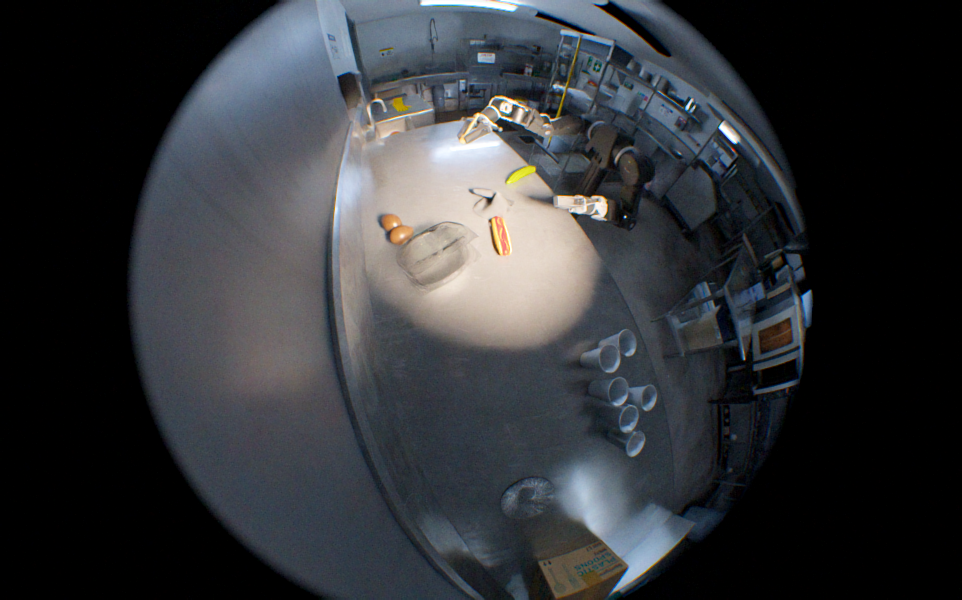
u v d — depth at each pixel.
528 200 0.657
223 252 0.100
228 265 0.107
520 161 0.764
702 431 0.833
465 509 0.289
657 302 1.490
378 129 1.117
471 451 0.359
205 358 0.057
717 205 1.156
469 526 0.263
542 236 0.593
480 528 0.260
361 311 0.414
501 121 2.782
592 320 0.487
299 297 0.238
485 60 1.768
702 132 0.858
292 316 0.210
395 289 0.510
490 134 0.871
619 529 0.188
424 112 1.236
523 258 0.557
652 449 0.315
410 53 1.661
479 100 2.531
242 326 0.116
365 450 0.224
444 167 0.726
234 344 0.098
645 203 2.128
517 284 0.524
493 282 0.525
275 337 0.164
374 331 0.451
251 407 0.090
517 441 0.369
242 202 0.127
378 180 0.696
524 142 2.470
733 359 1.059
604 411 0.368
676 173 1.689
